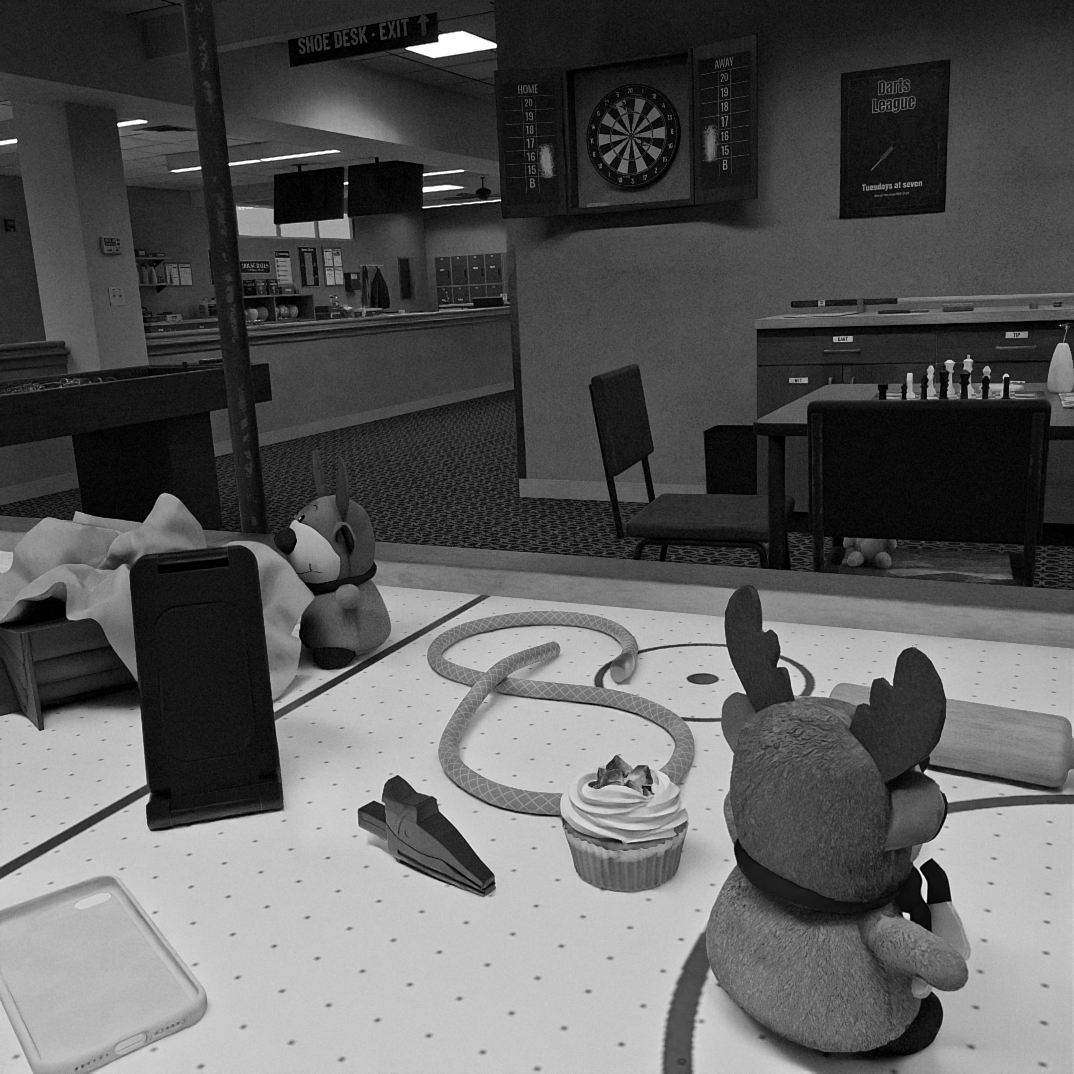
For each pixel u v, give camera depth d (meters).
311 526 0.874
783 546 2.509
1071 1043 0.418
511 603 1.045
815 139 4.597
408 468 6.740
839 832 0.384
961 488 1.914
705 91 4.636
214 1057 0.434
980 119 4.307
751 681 0.444
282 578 0.856
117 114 6.535
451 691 0.821
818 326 4.230
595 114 4.944
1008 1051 0.415
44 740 0.766
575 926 0.511
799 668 0.833
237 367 1.253
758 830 0.407
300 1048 0.437
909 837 0.376
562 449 5.455
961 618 0.878
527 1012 0.451
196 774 0.644
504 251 19.796
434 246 20.412
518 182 5.020
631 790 0.534
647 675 0.834
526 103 4.943
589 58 4.949
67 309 6.406
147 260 14.323
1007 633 0.865
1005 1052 0.415
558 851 0.579
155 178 13.305
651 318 5.095
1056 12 4.115
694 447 5.144
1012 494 1.886
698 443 5.130
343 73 7.701
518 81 4.922
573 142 5.021
